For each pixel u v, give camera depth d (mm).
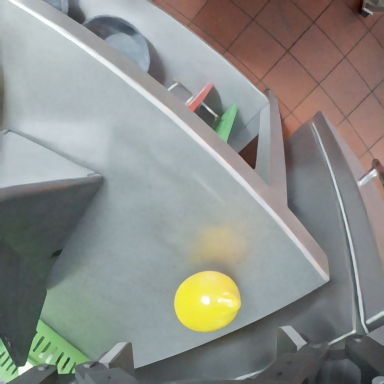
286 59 839
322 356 87
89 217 362
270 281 295
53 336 543
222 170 261
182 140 264
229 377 392
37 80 295
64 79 282
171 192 297
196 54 764
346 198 420
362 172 623
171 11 929
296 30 765
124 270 383
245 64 920
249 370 367
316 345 95
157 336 427
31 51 279
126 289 400
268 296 305
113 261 383
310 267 264
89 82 273
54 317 527
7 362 673
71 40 257
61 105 299
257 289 308
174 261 340
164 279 361
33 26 263
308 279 271
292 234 260
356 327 254
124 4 765
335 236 392
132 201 323
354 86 752
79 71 271
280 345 131
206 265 323
